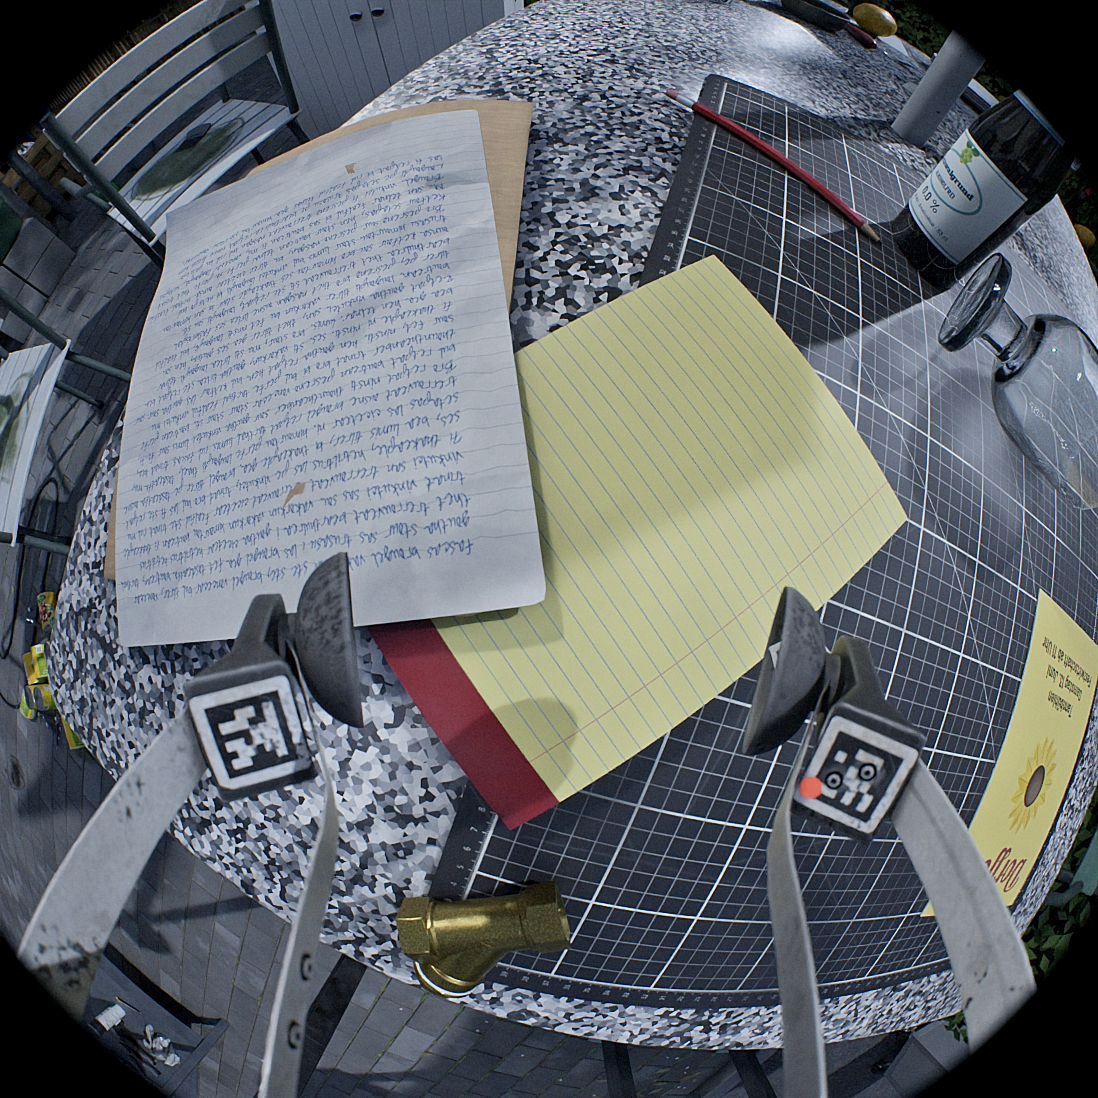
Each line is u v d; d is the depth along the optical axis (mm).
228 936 811
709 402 175
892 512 171
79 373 1003
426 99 215
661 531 170
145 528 177
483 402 169
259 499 170
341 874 165
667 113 212
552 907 138
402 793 170
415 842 167
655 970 156
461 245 185
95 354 1009
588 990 155
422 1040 778
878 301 192
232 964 795
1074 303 208
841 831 63
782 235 196
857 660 82
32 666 834
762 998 151
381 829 168
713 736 169
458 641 166
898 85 244
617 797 167
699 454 173
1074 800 156
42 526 944
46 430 984
